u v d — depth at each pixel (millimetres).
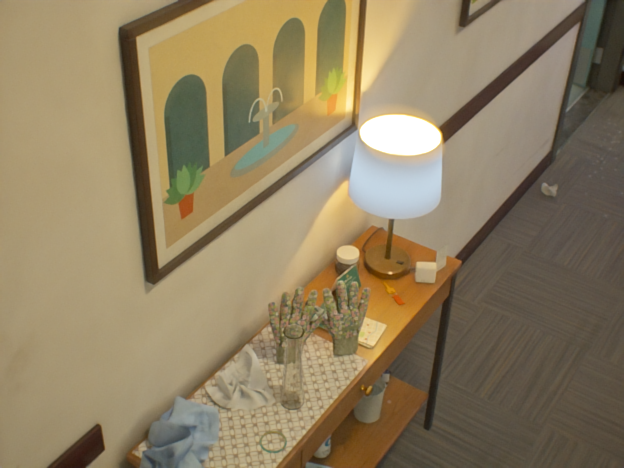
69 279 1754
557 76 4331
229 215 2161
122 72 1669
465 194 3757
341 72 2388
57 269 1713
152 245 1911
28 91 1489
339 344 2395
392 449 3174
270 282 2504
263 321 2555
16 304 1650
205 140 1959
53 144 1583
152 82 1735
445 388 3427
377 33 2515
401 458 3142
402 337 2589
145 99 1736
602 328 3737
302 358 2409
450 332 3690
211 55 1866
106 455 2100
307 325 2325
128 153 1769
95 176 1710
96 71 1609
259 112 2108
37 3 1438
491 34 3319
